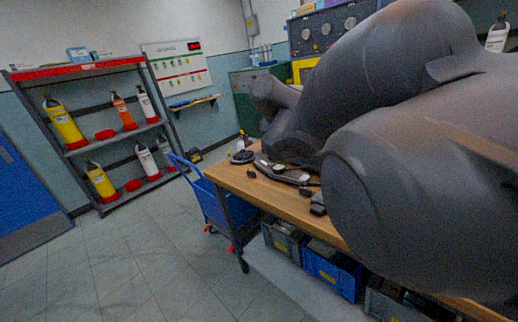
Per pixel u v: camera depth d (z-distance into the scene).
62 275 1.787
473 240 0.072
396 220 0.086
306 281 1.173
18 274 1.890
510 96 0.092
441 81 0.131
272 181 0.916
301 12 2.454
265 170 0.957
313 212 0.691
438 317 0.917
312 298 1.089
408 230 0.084
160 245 1.896
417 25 0.138
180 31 2.994
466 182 0.074
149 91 2.828
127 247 1.949
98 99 2.501
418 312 0.779
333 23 2.240
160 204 2.497
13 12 1.939
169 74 2.986
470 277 0.077
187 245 1.838
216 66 3.502
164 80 2.956
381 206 0.090
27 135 2.156
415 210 0.081
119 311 1.416
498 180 0.069
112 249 1.961
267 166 0.982
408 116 0.099
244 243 1.745
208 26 3.267
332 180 0.119
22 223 2.071
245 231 1.655
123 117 2.506
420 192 0.080
